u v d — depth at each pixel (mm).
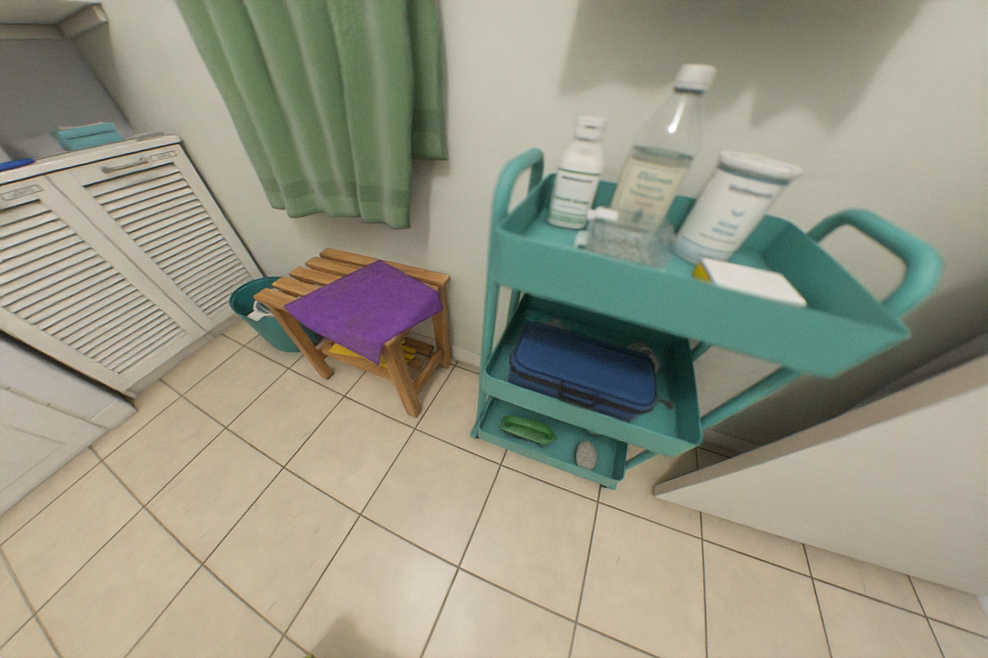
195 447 797
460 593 583
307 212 675
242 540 632
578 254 256
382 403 948
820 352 219
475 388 1003
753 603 550
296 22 360
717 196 319
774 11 245
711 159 370
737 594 565
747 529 665
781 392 604
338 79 426
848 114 274
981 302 327
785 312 210
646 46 311
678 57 307
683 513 702
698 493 611
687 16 276
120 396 890
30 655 429
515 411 824
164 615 510
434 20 343
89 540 592
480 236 648
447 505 724
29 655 429
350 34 345
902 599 528
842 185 322
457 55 397
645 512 708
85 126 683
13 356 574
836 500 433
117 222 720
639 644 512
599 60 341
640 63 326
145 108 747
